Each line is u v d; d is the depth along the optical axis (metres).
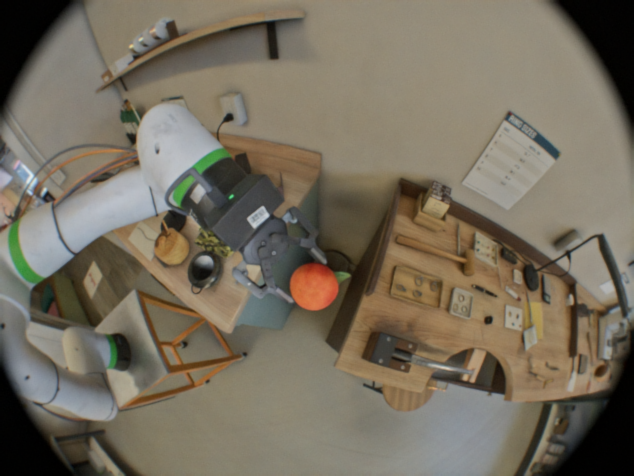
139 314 0.500
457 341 0.404
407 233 0.567
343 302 1.200
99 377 0.231
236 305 0.488
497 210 0.480
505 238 0.524
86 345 0.255
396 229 0.574
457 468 0.548
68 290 1.050
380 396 1.015
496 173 0.391
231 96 0.529
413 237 0.560
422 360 0.338
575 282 0.371
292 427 0.916
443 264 0.516
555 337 0.326
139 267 1.450
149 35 0.252
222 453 0.752
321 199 0.902
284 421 0.938
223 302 0.491
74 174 0.599
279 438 0.867
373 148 0.558
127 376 0.379
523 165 0.315
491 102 0.263
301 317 1.304
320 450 0.820
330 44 0.329
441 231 0.570
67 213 0.144
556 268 0.427
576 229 0.276
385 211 0.778
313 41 0.334
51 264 0.123
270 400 1.014
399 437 0.832
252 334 1.239
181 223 0.599
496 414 0.744
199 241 0.563
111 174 0.414
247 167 0.631
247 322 0.604
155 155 0.177
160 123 0.168
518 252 0.519
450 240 0.554
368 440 0.846
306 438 0.873
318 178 0.784
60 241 0.135
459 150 0.416
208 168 0.203
